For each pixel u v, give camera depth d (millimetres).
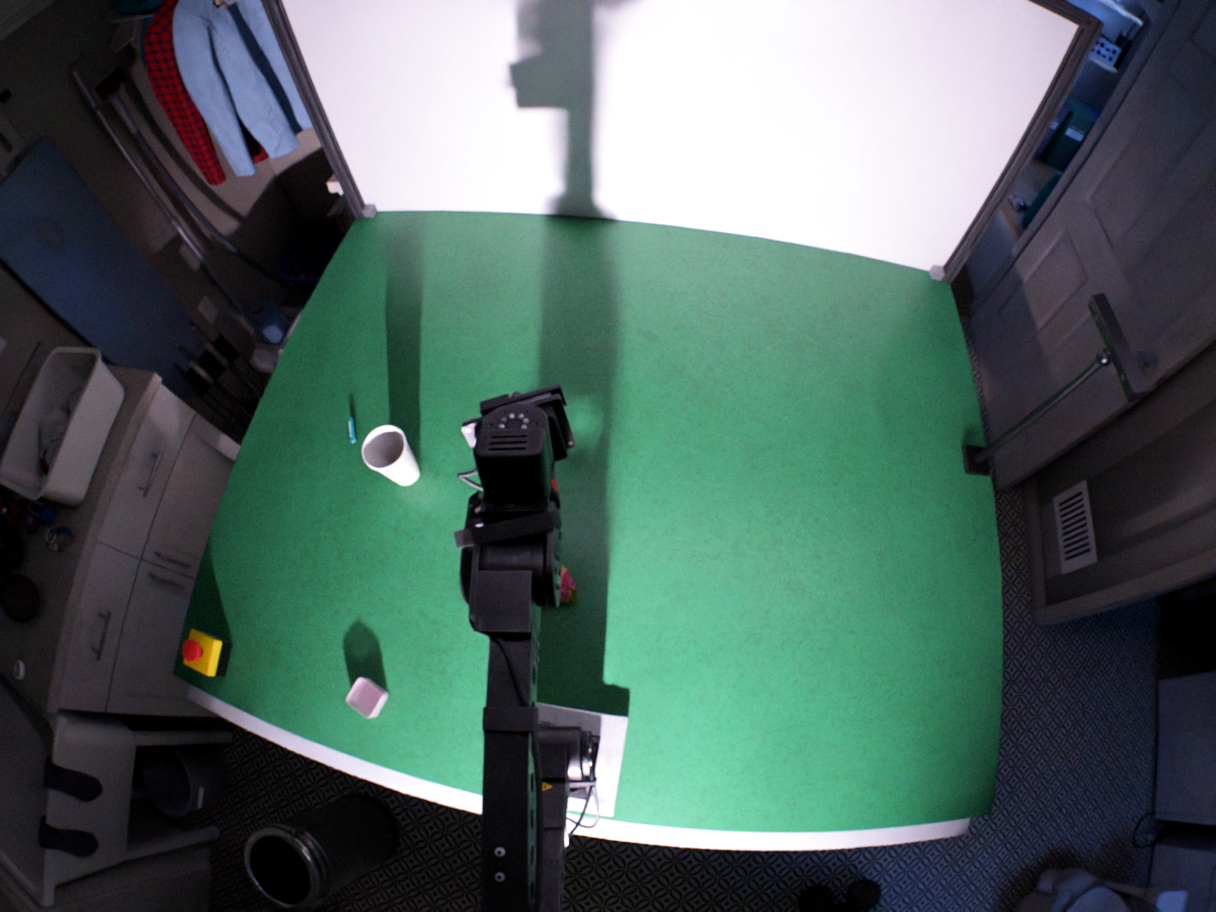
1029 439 1626
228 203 1757
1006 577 1648
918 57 673
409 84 888
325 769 1397
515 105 927
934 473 890
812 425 938
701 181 1044
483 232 1174
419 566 832
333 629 780
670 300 1070
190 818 1238
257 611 787
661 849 1309
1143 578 1040
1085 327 1325
